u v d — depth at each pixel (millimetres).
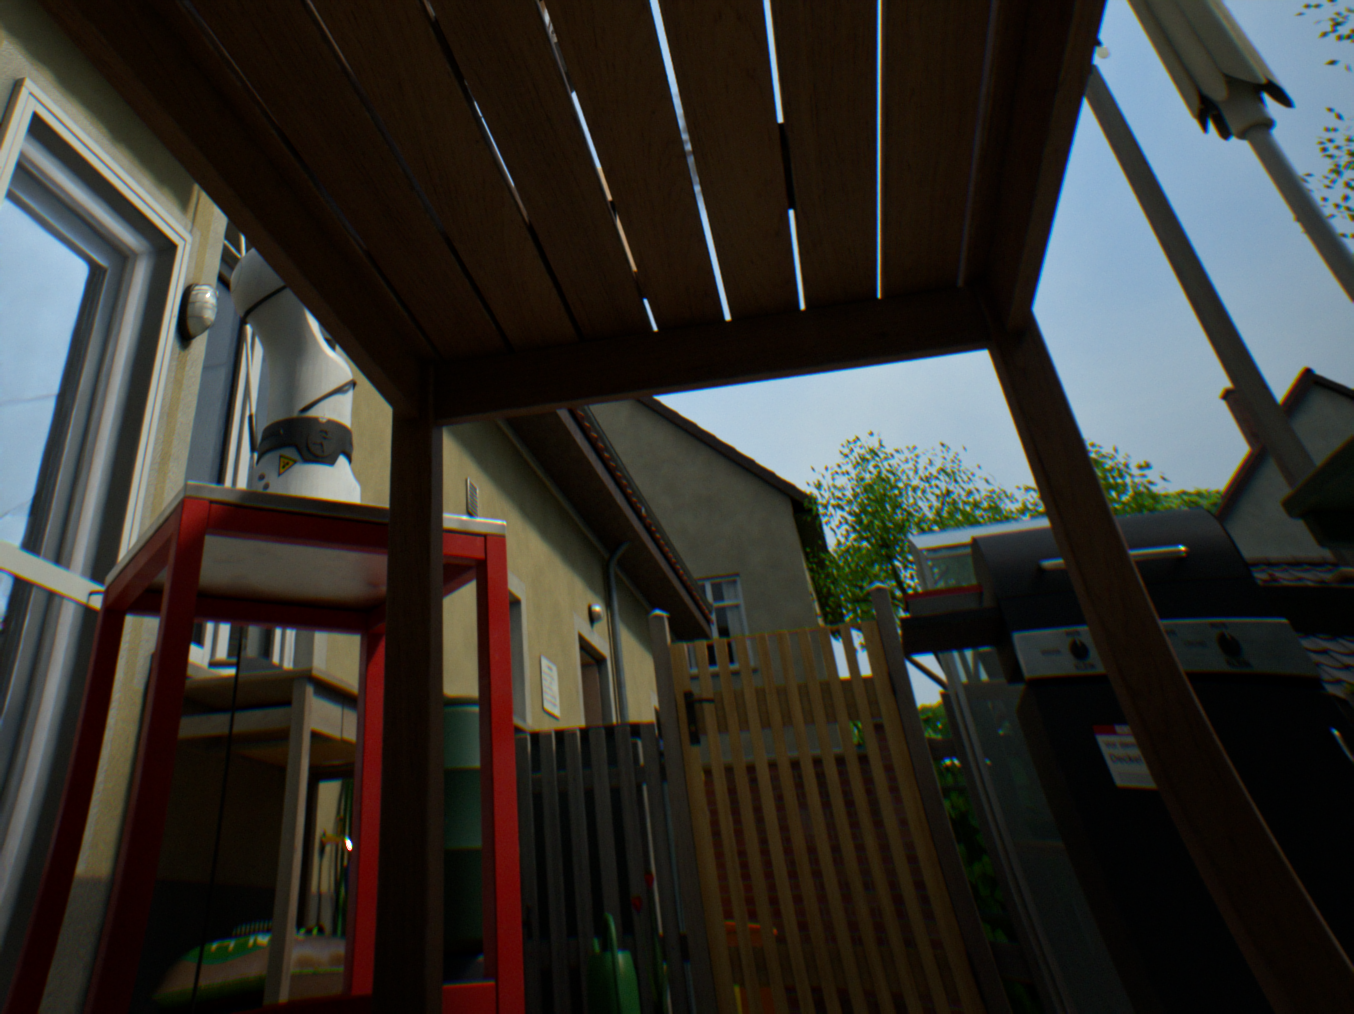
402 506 1113
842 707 4504
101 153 3400
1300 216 1510
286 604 1381
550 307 1133
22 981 1078
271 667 3105
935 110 895
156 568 1166
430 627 1031
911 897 4095
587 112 879
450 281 1082
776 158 940
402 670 1010
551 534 7977
